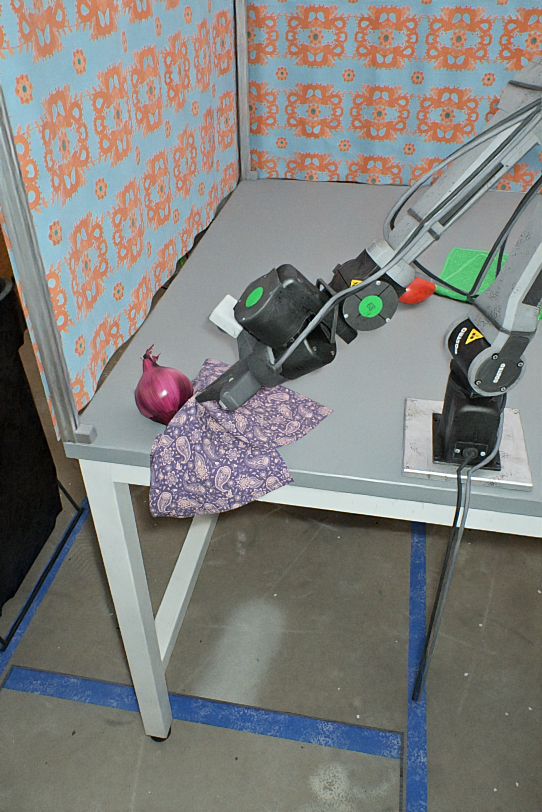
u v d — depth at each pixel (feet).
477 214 4.687
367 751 4.194
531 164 4.929
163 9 3.380
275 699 4.475
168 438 2.601
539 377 3.046
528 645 4.790
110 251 3.041
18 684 4.576
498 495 2.436
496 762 4.134
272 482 2.563
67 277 2.599
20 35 2.118
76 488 6.134
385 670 4.640
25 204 2.128
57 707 4.442
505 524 2.556
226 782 4.051
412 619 4.972
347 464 2.576
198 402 2.621
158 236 3.670
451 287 2.347
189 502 2.678
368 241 4.317
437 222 1.987
